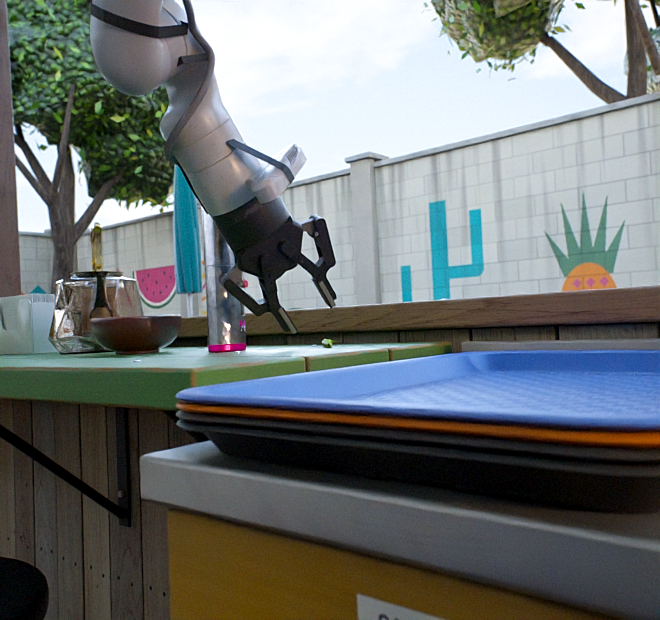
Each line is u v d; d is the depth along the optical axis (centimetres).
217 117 65.6
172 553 43.2
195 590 41.7
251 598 38.4
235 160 67.1
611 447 24.7
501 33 837.5
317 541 33.7
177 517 42.8
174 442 117.4
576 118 613.3
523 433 25.8
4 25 181.5
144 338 86.2
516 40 837.3
